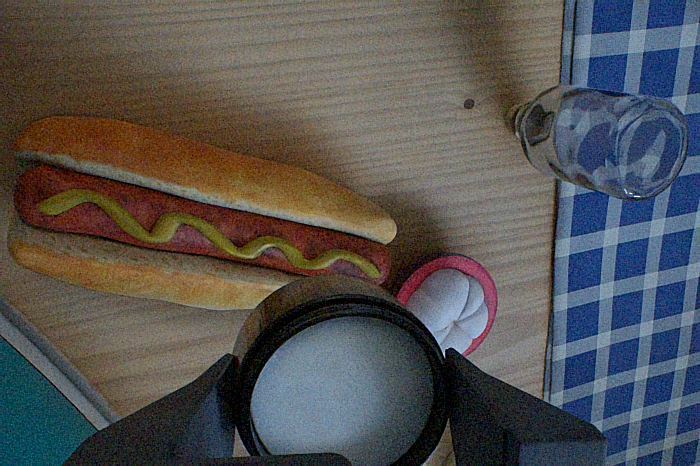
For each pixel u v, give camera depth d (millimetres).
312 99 304
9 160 269
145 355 324
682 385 486
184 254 274
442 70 321
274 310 200
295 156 311
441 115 331
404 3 302
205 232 262
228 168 267
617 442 486
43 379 282
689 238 427
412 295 332
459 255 335
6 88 260
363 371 206
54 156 237
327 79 303
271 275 287
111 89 272
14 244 245
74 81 266
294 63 294
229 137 297
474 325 338
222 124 293
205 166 262
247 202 268
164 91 280
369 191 332
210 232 263
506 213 369
